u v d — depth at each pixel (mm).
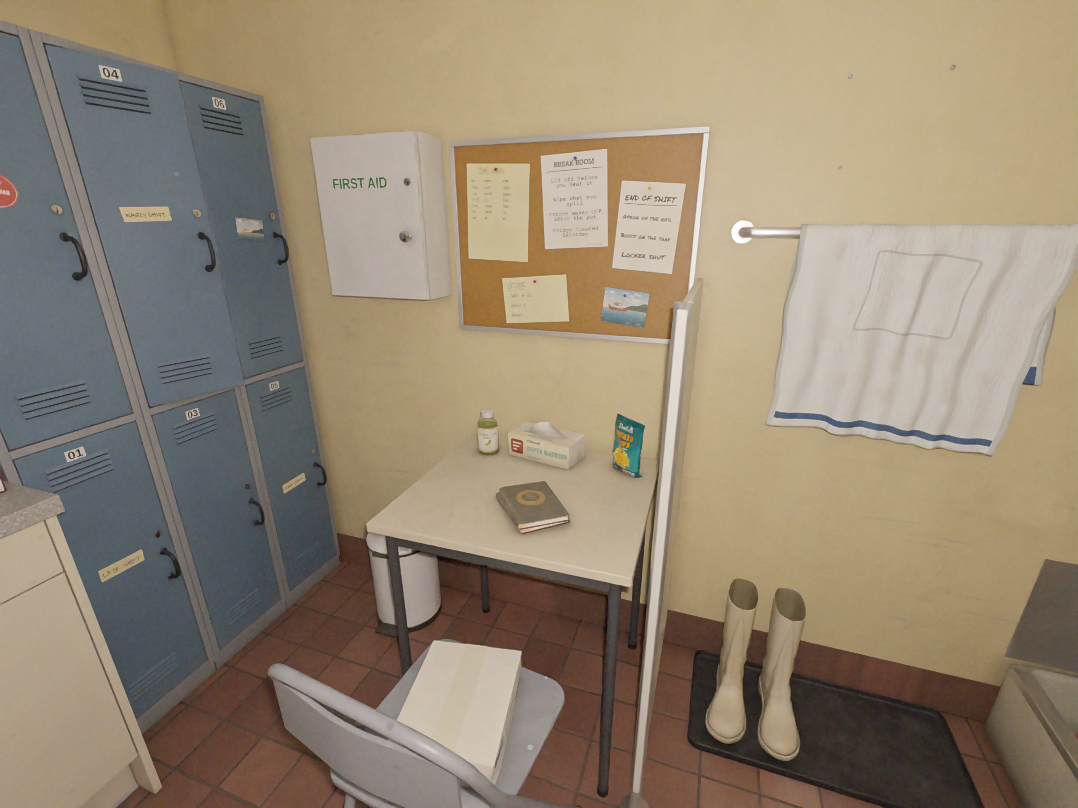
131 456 1357
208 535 1600
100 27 1492
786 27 1142
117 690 1204
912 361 1193
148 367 1367
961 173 1125
